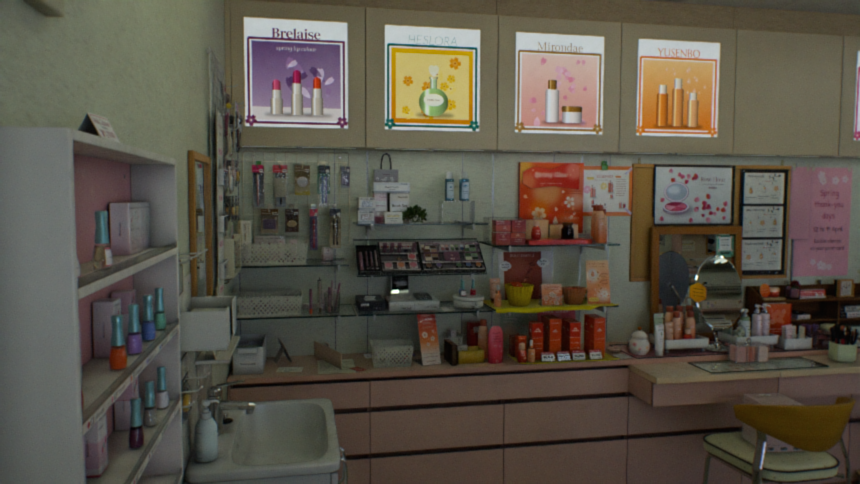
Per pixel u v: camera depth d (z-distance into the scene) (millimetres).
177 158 1711
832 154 3452
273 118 2892
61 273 662
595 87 3175
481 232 3305
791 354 3288
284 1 2892
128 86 1227
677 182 3487
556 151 3215
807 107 3404
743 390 3014
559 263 3397
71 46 921
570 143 3163
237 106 2664
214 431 1800
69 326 667
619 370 3125
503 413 3025
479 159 3277
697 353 3243
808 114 3408
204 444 1783
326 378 2839
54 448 672
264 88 2876
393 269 3011
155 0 1466
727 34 3287
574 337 3121
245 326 3109
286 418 2307
